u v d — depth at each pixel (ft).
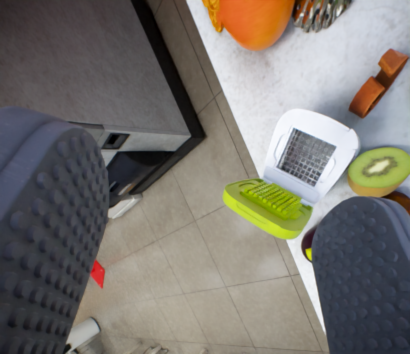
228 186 0.639
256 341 5.829
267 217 0.561
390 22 0.659
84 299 13.176
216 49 0.959
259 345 5.819
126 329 10.989
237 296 5.621
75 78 2.667
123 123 3.009
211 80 3.990
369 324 0.199
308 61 0.794
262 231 4.525
